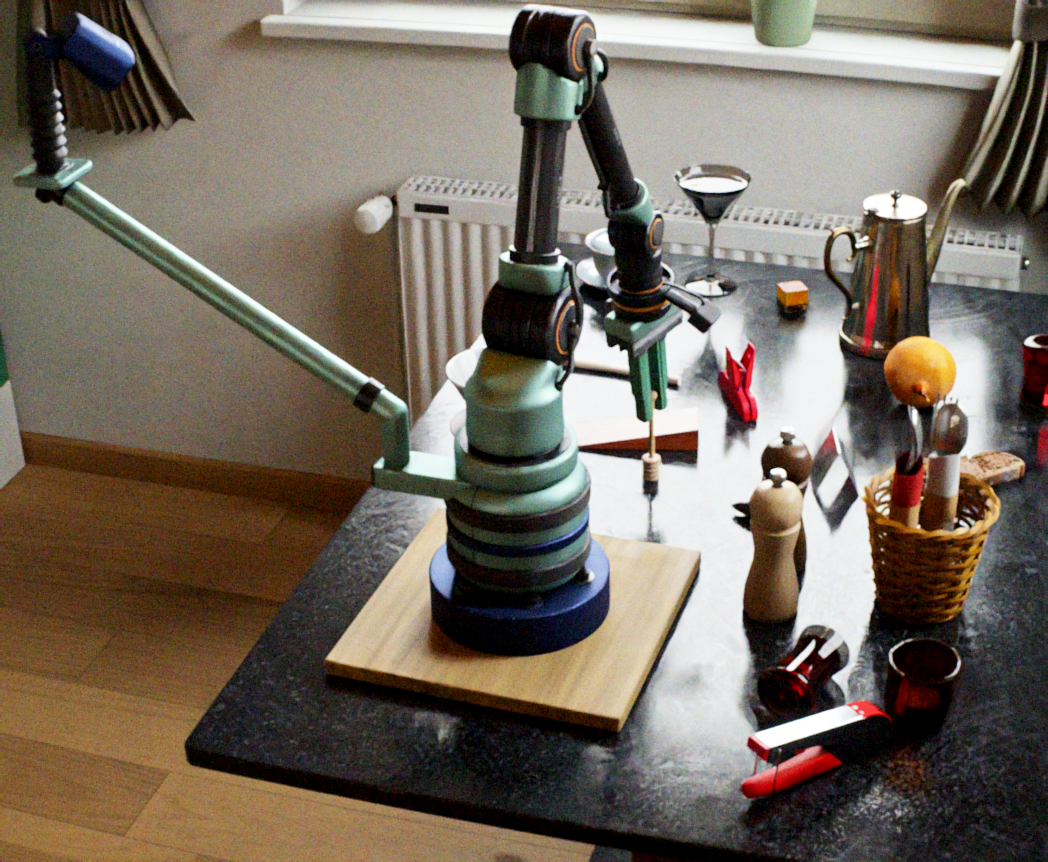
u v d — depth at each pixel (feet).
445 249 9.521
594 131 5.405
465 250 9.484
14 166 10.465
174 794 8.634
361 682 5.455
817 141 8.958
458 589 5.516
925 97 8.674
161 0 9.630
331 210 9.983
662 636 5.574
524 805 4.940
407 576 5.862
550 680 5.353
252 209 10.130
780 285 7.718
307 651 5.600
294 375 10.615
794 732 4.880
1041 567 5.925
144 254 5.388
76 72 9.749
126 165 10.230
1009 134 8.358
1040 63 8.232
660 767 5.074
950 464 5.538
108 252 10.572
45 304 10.908
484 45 9.084
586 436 6.740
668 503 6.347
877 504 5.698
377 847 8.293
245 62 9.675
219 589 10.232
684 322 7.640
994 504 5.525
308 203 10.004
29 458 11.526
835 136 8.917
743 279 8.022
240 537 10.723
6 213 10.654
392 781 5.039
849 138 8.900
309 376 10.586
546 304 5.202
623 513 6.294
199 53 9.728
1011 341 7.436
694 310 5.878
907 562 5.515
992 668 5.438
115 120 9.805
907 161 8.868
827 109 8.858
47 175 5.359
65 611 10.044
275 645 5.630
